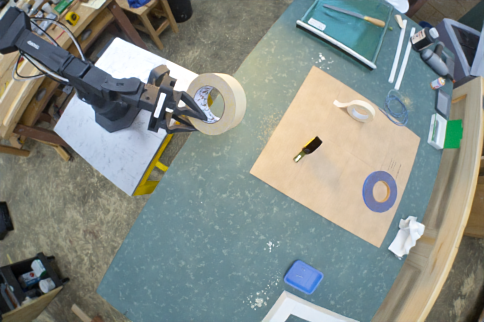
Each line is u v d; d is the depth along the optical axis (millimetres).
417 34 718
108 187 1402
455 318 1135
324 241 579
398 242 568
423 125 681
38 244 1234
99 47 1447
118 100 359
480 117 685
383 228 584
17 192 1326
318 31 685
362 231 582
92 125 613
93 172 1422
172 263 549
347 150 642
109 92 318
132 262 542
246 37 1740
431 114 695
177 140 1507
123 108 592
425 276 587
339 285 544
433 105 706
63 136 600
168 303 516
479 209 1169
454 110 914
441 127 678
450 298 1204
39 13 820
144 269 539
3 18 205
